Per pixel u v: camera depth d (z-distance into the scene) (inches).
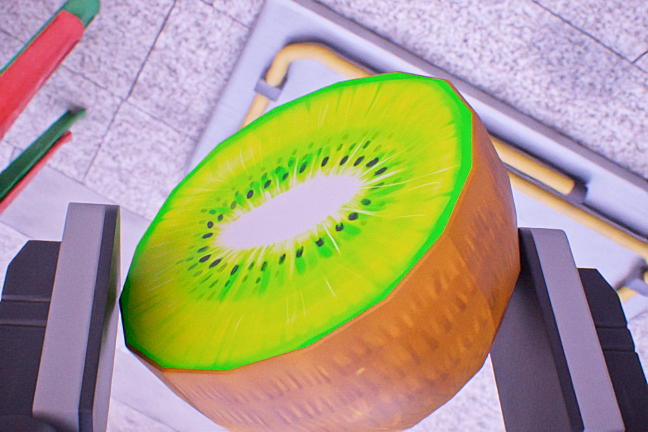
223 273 5.70
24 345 5.20
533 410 5.59
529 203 59.41
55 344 5.03
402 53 54.36
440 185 5.28
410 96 5.99
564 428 5.11
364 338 4.97
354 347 4.98
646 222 57.27
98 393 5.06
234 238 5.89
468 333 5.29
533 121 55.21
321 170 5.92
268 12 54.55
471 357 5.40
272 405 5.24
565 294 5.66
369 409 5.24
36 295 5.44
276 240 5.67
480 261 5.24
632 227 57.99
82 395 4.84
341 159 5.90
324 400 5.17
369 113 6.08
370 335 4.97
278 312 5.23
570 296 5.66
